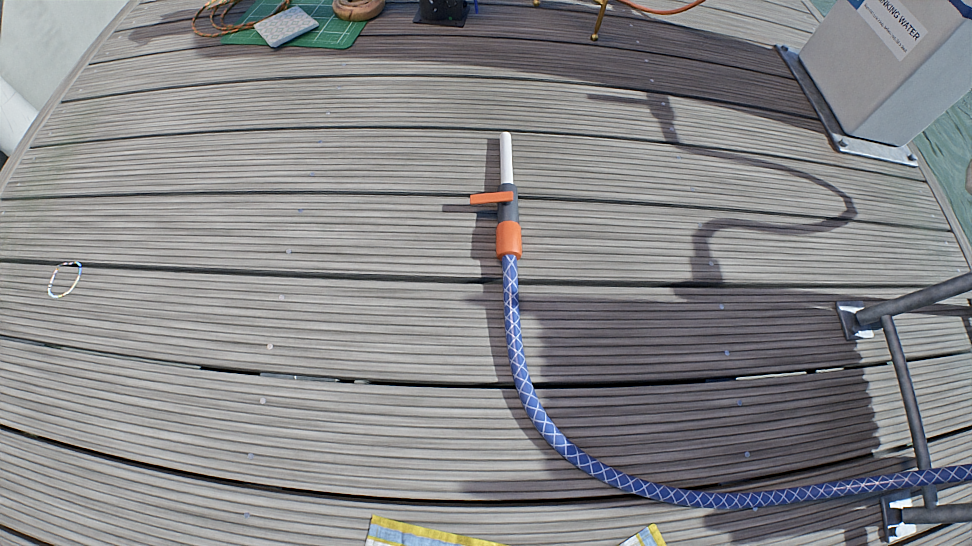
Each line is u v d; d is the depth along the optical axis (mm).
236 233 489
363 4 690
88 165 537
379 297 459
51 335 407
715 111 637
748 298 477
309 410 398
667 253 502
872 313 432
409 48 669
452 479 375
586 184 546
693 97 656
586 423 405
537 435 398
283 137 566
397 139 569
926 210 577
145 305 437
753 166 584
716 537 349
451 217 512
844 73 611
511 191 485
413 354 431
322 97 606
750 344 448
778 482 373
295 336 433
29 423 354
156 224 490
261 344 426
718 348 445
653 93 645
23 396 367
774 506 361
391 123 582
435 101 607
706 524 356
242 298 449
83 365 395
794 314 468
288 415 394
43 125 582
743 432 400
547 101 618
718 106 644
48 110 600
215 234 487
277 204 511
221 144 558
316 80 625
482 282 490
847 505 356
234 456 370
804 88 691
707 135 607
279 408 397
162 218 495
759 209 546
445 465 381
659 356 440
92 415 370
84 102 608
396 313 451
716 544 345
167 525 329
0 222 480
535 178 546
